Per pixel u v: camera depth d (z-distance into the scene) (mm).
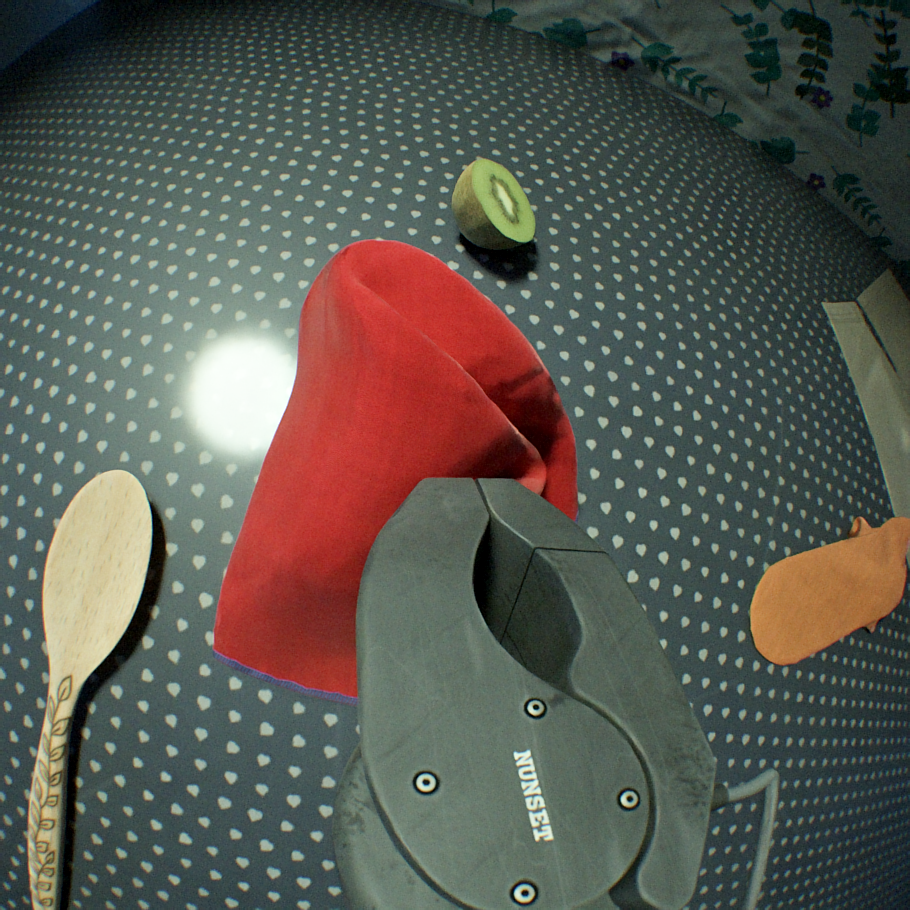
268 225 264
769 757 231
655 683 83
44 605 171
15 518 187
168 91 288
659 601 246
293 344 246
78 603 180
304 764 190
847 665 262
